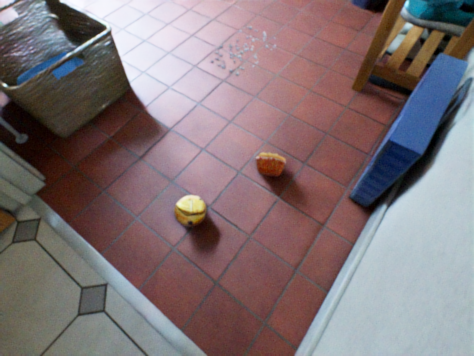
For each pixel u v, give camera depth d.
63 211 0.834
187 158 0.920
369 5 1.299
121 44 1.240
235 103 1.040
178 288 0.716
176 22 1.315
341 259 0.742
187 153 0.930
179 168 0.901
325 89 1.065
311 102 1.033
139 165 0.911
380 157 0.635
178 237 0.784
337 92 1.055
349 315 0.487
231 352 0.642
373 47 0.898
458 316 0.225
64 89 0.864
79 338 0.665
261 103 1.037
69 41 1.170
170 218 0.814
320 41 1.214
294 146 0.933
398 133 0.589
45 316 0.691
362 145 0.928
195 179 0.878
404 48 0.960
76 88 0.896
